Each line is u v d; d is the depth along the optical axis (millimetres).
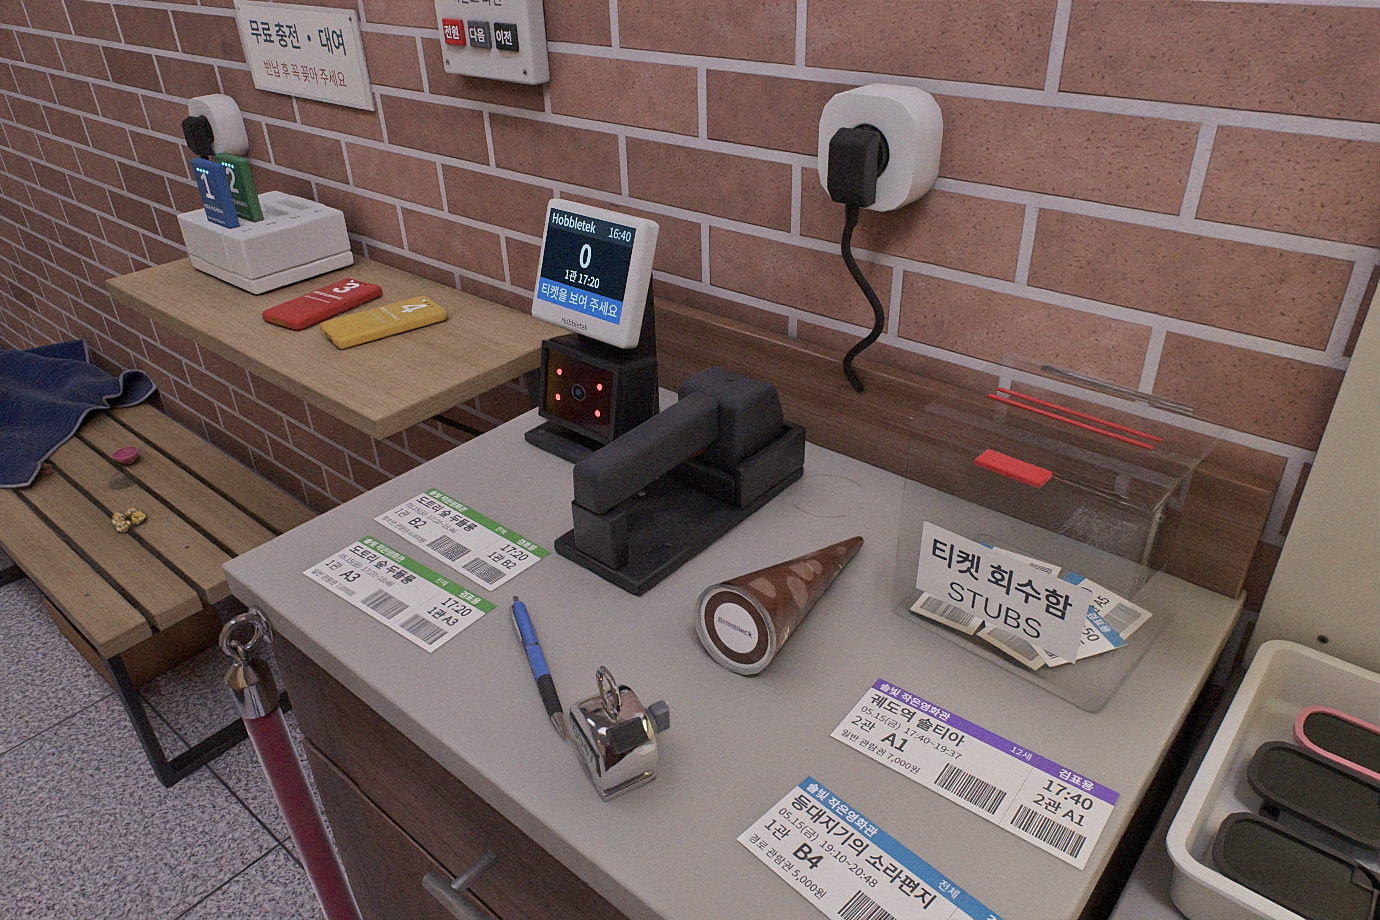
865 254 773
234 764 1801
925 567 626
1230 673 715
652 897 485
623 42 848
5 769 1807
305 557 743
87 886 1587
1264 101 553
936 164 697
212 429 1998
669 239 910
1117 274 649
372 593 701
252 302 1161
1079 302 674
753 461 752
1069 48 610
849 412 826
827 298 816
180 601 1528
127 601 1532
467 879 619
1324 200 554
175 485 1830
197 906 1549
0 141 2138
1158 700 590
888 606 673
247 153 1395
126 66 1544
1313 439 610
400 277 1221
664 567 702
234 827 1679
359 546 752
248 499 1780
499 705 602
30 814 1716
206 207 1195
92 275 2101
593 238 783
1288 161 558
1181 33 566
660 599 687
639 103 865
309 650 680
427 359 1004
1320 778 577
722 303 899
